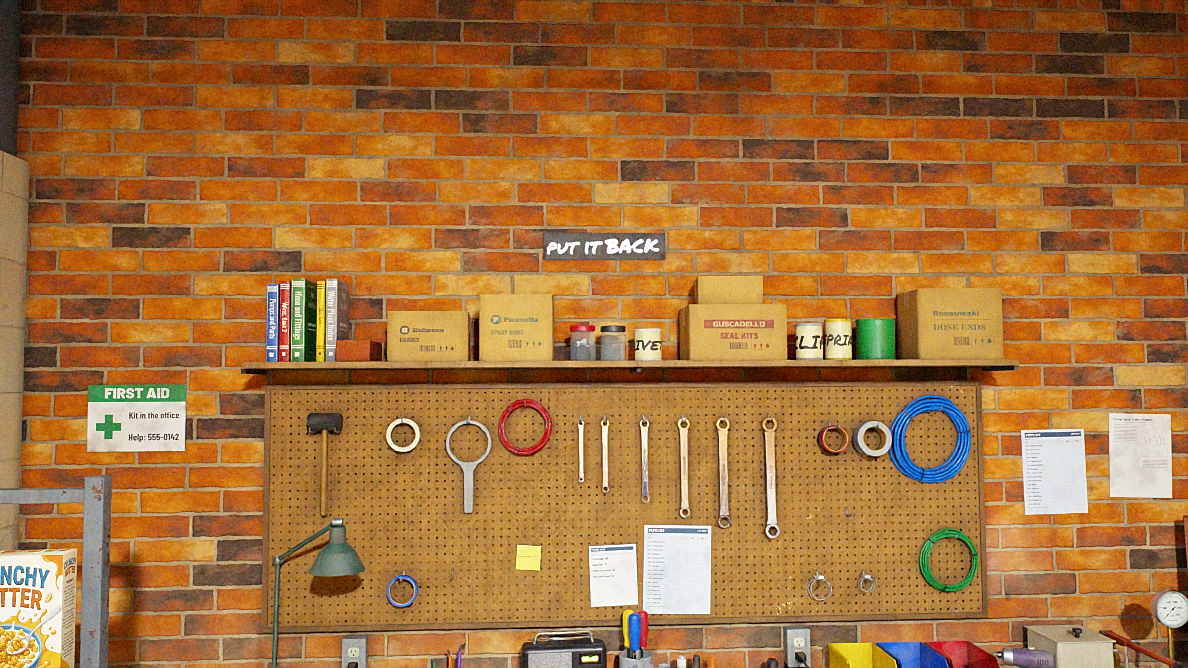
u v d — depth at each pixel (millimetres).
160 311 2830
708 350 2698
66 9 2865
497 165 2919
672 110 2964
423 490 2822
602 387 2869
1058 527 2962
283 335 2662
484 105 2927
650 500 2862
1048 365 2991
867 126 3000
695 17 2986
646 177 2946
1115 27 3071
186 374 2824
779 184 2971
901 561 2903
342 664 2755
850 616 2875
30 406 2791
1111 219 3032
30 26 2855
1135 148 3051
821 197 2977
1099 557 2965
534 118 2935
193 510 2802
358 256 2876
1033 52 3049
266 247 2861
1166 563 2977
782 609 2868
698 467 2877
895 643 2831
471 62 2933
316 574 2471
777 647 2886
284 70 2895
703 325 2701
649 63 2968
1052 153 3033
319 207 2877
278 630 2768
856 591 2885
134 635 2771
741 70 2985
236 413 2826
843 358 2777
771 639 2886
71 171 2838
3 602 1716
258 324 2846
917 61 3023
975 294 2756
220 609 2790
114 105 2857
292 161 2881
